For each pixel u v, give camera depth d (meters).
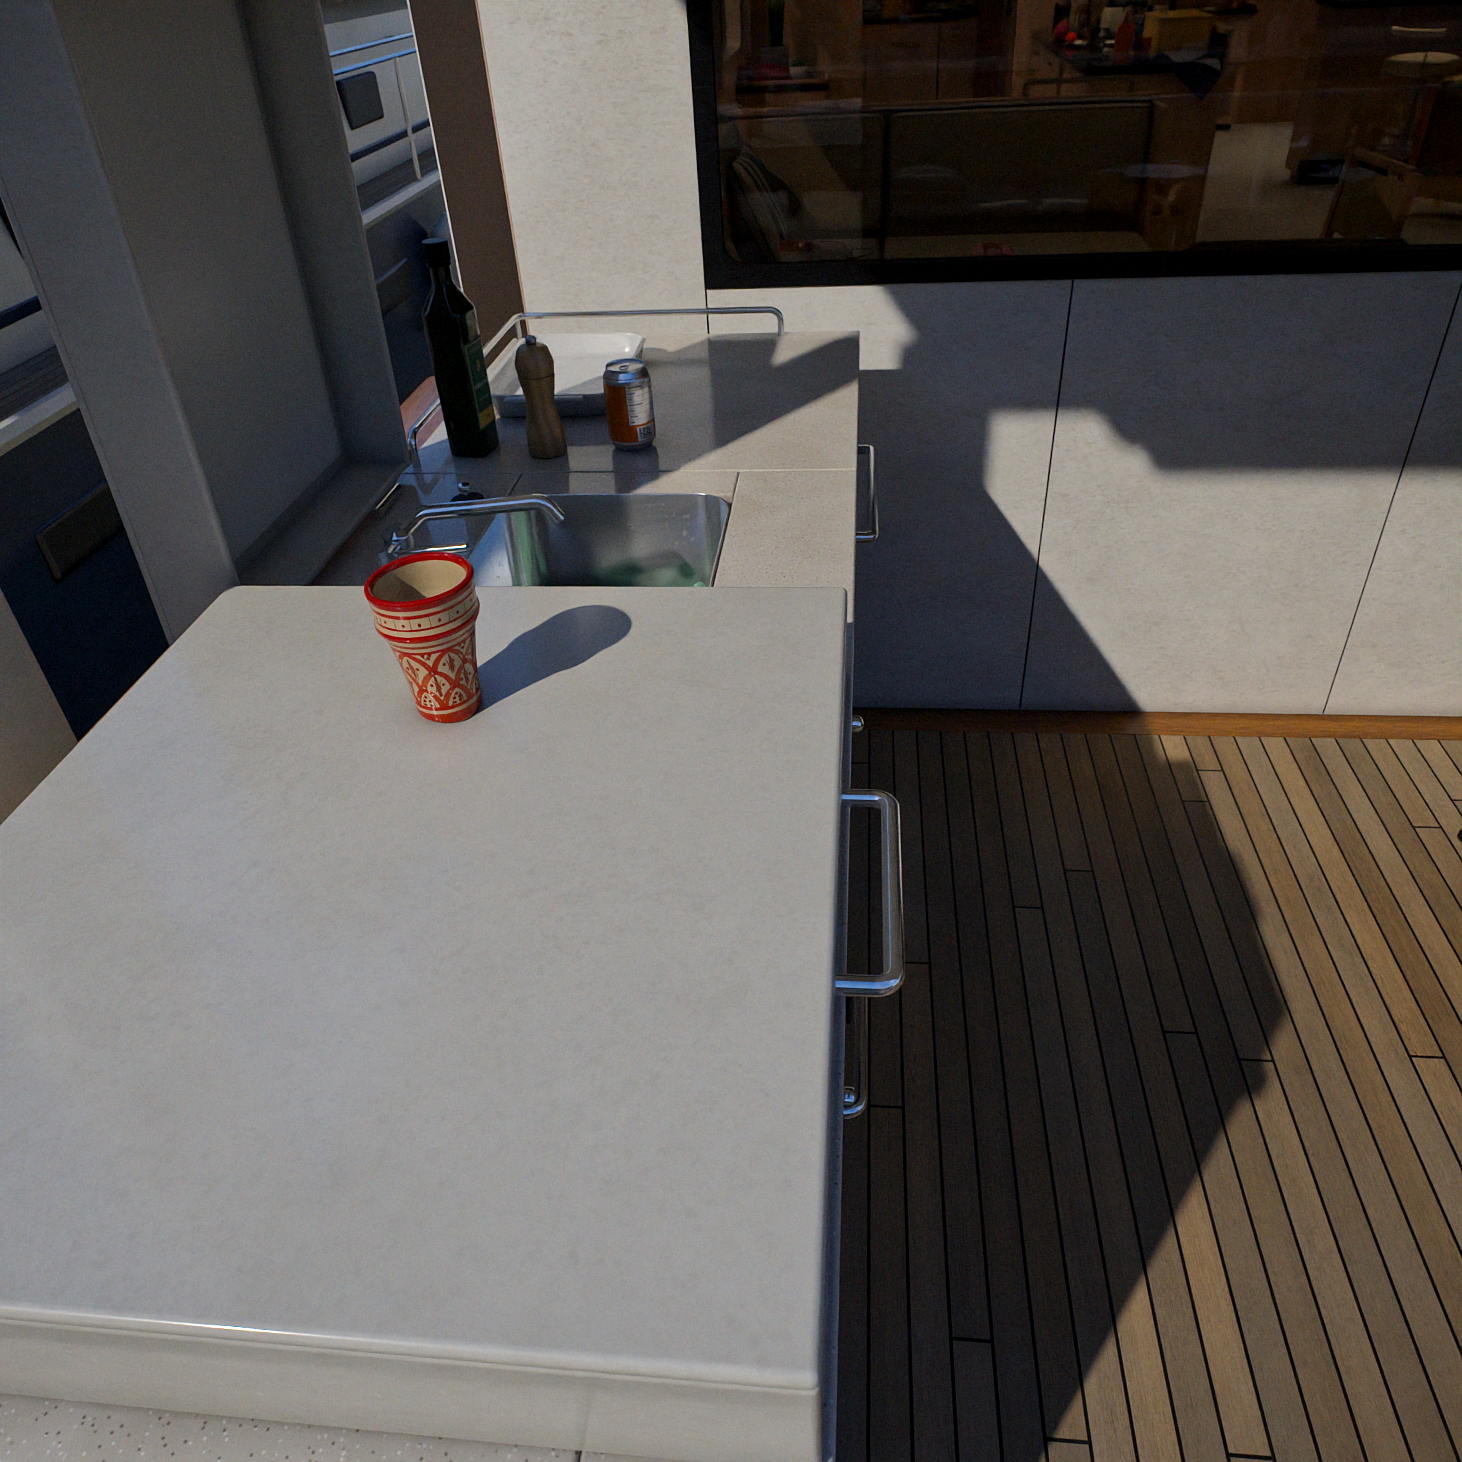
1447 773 2.260
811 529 1.315
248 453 1.244
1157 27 4.987
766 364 1.817
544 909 0.684
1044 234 4.317
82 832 0.769
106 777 0.820
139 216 1.033
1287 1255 1.477
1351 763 2.302
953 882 2.082
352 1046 0.606
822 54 5.751
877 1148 1.640
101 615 3.412
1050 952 1.930
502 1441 0.524
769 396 1.693
